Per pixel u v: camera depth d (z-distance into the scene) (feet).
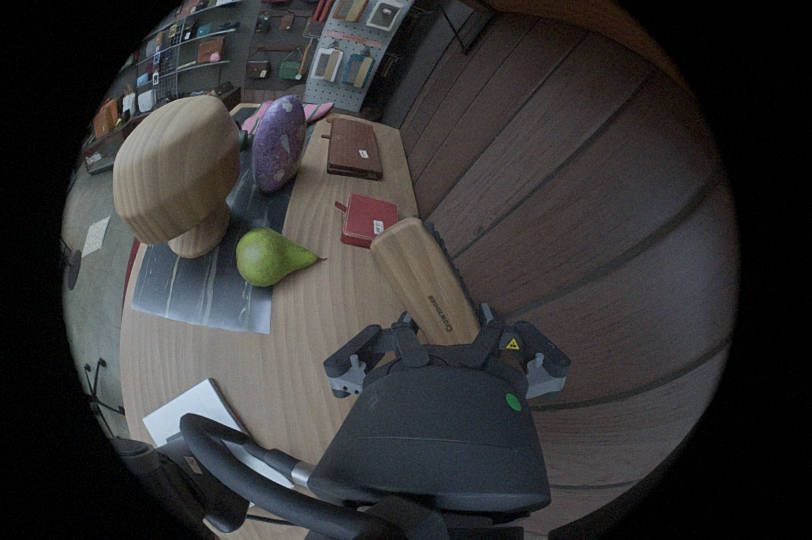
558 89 0.396
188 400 0.332
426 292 0.496
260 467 0.342
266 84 3.393
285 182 0.872
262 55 2.573
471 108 0.821
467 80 0.834
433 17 1.175
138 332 0.314
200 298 0.533
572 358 0.392
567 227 0.453
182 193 0.329
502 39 0.544
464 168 0.878
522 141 0.581
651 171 0.199
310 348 0.661
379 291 0.881
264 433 0.441
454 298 0.494
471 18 0.698
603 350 0.316
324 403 0.588
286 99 0.539
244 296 0.626
